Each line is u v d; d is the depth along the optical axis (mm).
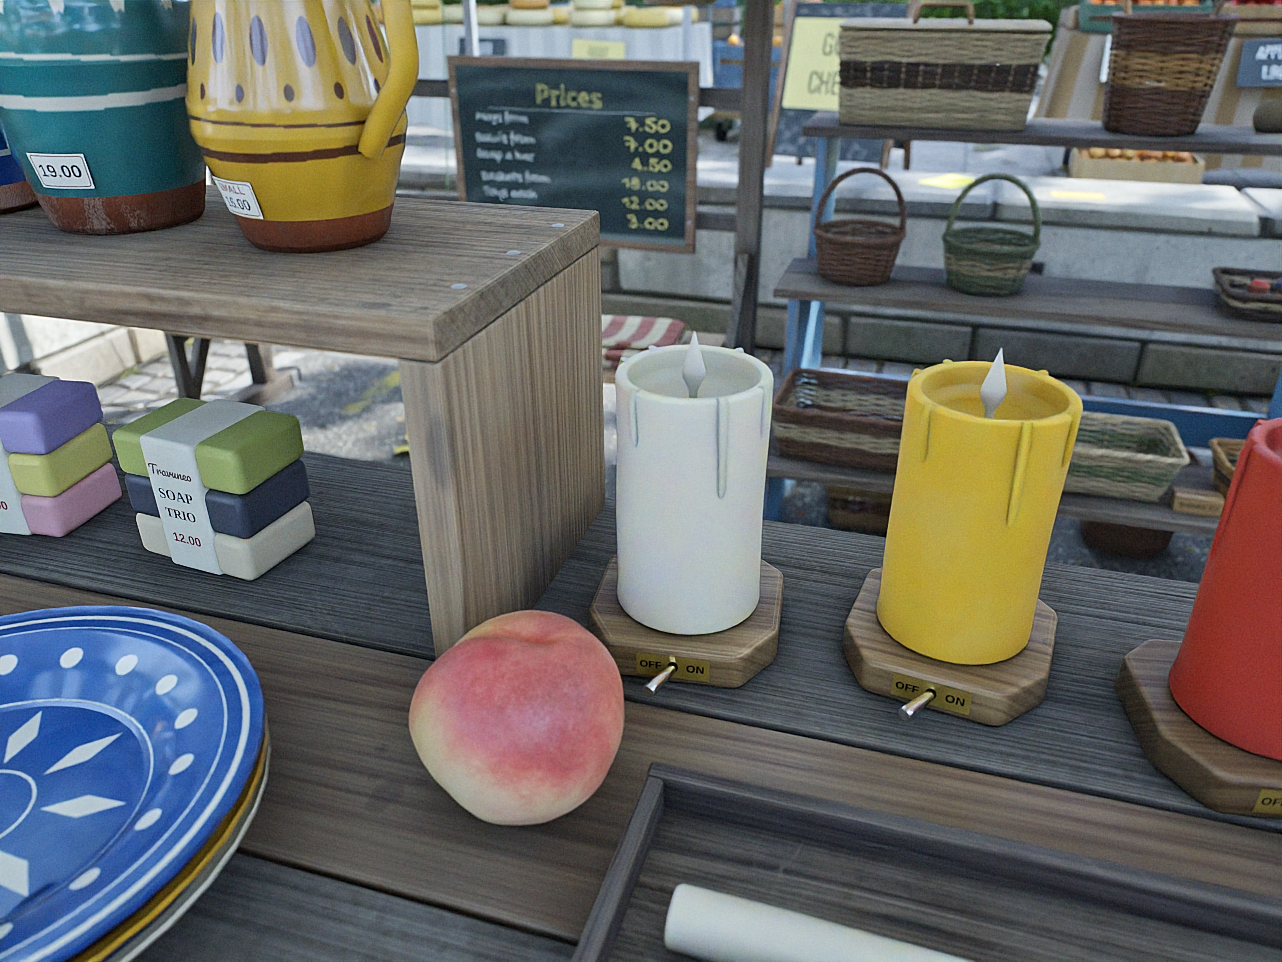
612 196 2108
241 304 378
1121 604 504
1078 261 2661
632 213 2112
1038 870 335
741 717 430
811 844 359
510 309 424
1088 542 2000
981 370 429
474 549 420
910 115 1862
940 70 1807
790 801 356
